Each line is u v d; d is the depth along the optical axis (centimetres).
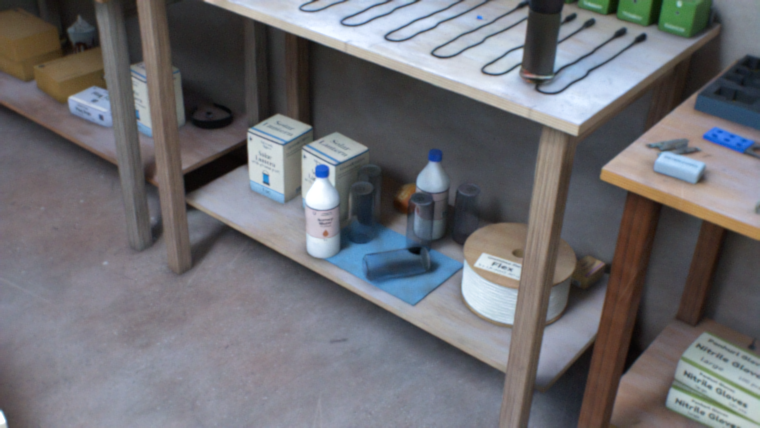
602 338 165.5
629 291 157.2
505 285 201.9
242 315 239.6
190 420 208.0
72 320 235.7
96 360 223.5
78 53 308.1
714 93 165.1
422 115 247.6
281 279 253.3
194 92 303.9
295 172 247.0
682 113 163.5
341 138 241.6
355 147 237.7
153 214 278.2
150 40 215.5
